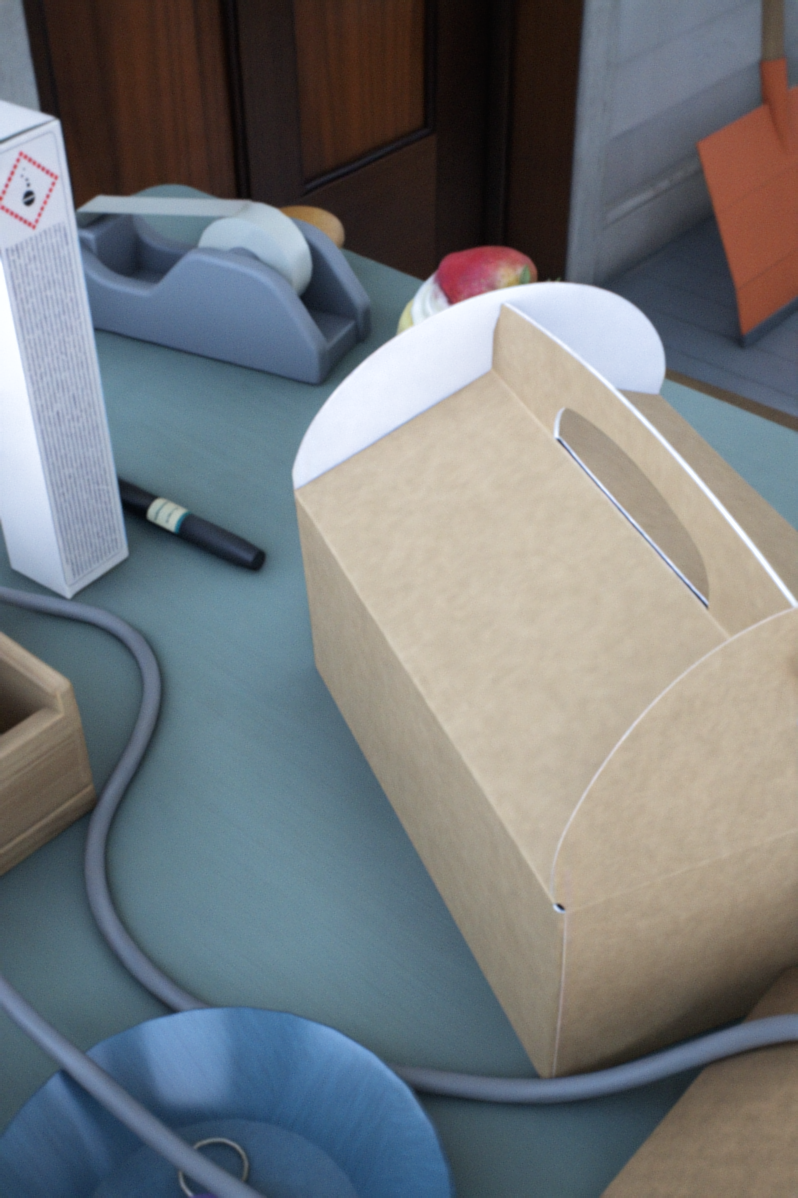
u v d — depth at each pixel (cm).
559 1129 41.8
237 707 55.2
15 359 53.1
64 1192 39.4
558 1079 42.0
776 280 223.7
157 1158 40.7
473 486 47.7
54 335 53.8
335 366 73.8
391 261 221.8
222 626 58.7
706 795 37.3
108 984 45.8
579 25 206.7
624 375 53.8
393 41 203.8
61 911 48.0
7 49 137.5
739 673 36.0
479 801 41.2
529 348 47.2
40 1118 39.5
